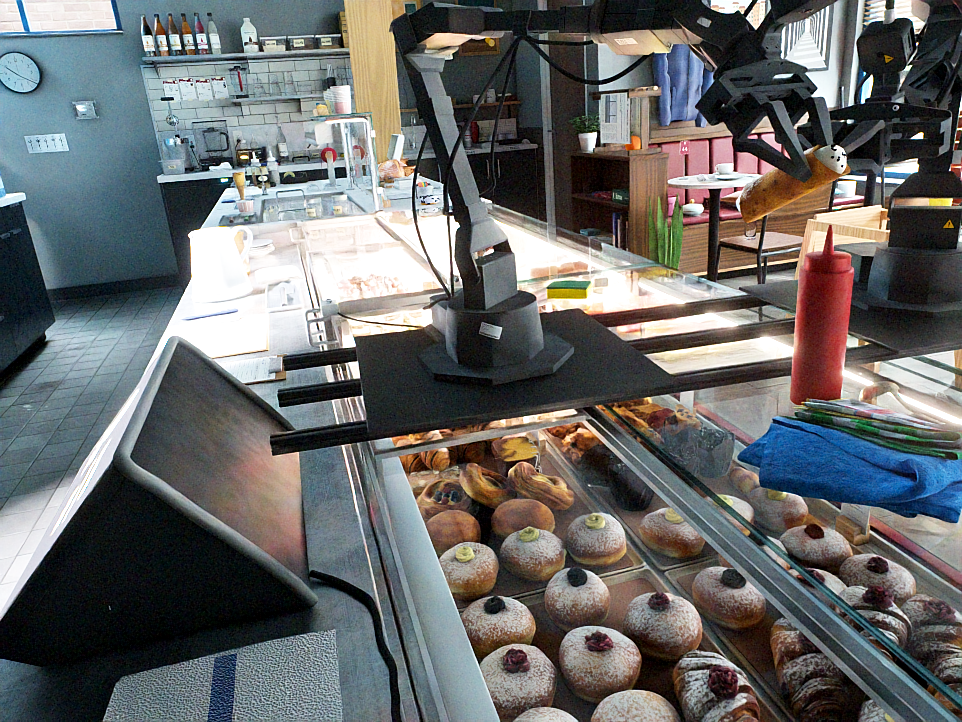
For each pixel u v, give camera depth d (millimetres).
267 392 1270
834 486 650
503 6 6185
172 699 585
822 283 793
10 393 3823
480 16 843
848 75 5246
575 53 5269
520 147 6025
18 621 626
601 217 5094
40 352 4514
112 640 659
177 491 633
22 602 622
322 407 1185
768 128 5188
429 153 5882
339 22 5808
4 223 4225
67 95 5519
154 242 5981
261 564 666
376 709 577
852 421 735
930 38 932
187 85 5711
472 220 949
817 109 708
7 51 5341
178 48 5490
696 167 5116
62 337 4818
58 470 2899
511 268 997
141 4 5477
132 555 641
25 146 5542
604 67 4810
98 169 5717
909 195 1098
